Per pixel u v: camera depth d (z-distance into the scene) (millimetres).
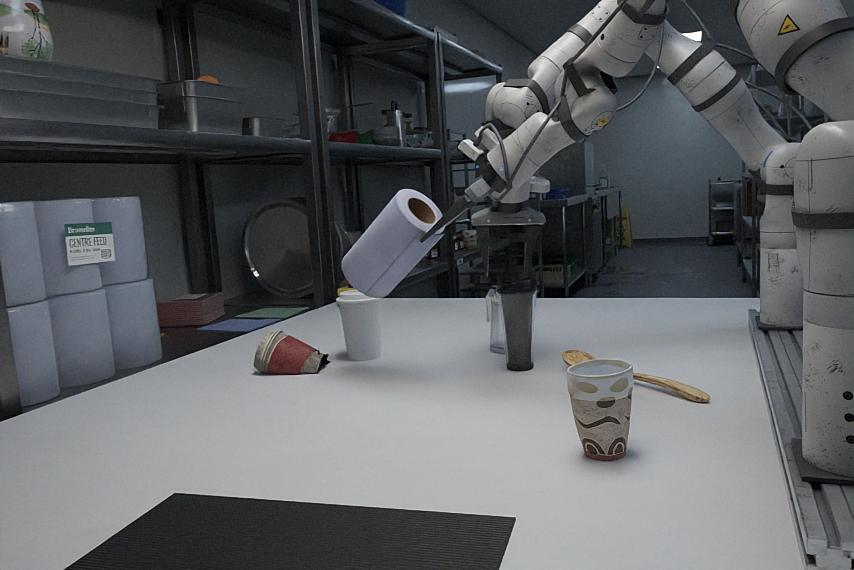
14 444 1063
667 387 1095
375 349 1447
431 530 707
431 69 3357
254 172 2913
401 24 2960
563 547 666
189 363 1520
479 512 747
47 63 1427
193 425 1098
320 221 2305
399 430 1016
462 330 1679
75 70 1491
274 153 2348
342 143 2457
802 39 714
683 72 1288
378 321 1447
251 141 1956
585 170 6856
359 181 3662
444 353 1462
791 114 5640
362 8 2650
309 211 2293
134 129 1550
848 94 703
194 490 852
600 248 7420
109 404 1245
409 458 909
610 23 991
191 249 2480
